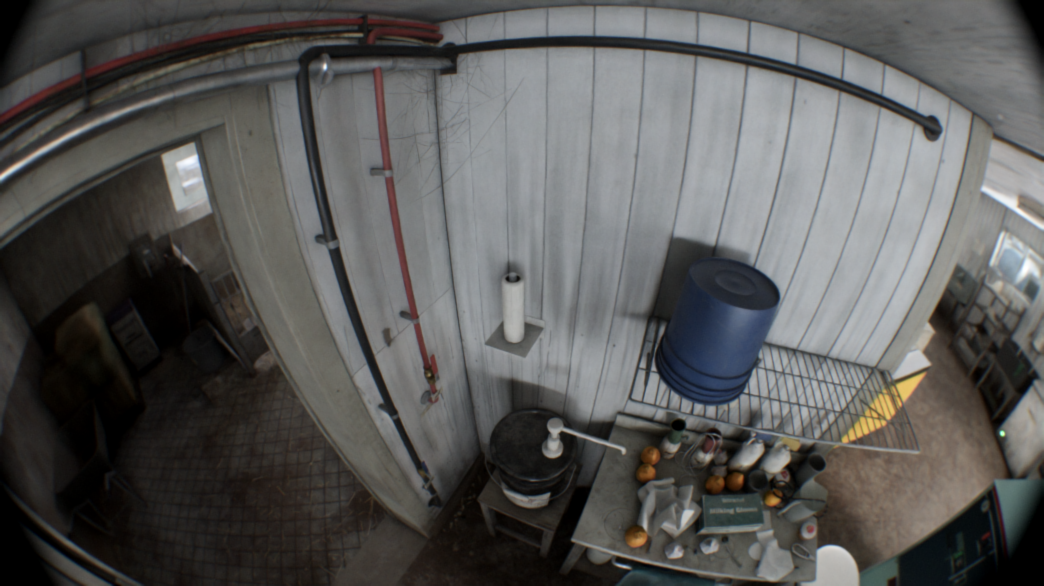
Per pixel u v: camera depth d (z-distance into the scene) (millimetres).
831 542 1053
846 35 340
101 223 1570
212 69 342
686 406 1057
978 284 1807
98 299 1609
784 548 653
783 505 754
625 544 802
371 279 865
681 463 1039
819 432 844
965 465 828
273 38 403
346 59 540
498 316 1232
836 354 716
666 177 756
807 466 815
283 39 428
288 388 2308
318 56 480
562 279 1033
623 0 557
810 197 603
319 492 1597
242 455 1681
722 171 686
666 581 734
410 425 1160
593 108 751
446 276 1204
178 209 2622
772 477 900
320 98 578
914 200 442
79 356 1079
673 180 752
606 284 974
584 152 817
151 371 2106
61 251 1112
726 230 745
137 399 1657
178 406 1867
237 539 1143
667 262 858
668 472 1014
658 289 907
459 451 1609
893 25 201
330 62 498
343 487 1662
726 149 658
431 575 1264
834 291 658
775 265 718
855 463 1461
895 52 279
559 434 1107
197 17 263
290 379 858
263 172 505
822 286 671
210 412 1921
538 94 789
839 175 542
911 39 198
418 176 947
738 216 715
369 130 732
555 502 1184
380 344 945
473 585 1235
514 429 1128
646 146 742
